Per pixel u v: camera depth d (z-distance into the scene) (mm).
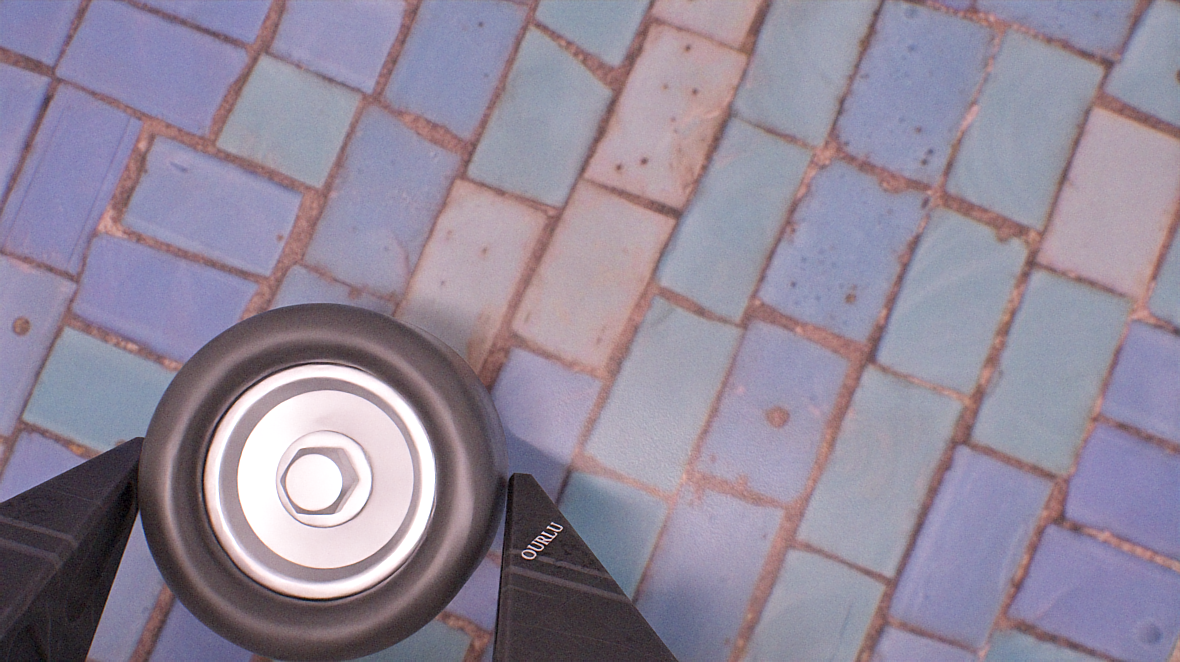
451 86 191
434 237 190
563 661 120
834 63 189
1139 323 186
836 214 188
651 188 190
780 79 190
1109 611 185
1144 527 185
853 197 188
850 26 190
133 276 192
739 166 189
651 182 190
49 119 193
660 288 189
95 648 189
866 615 186
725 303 188
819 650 186
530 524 149
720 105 190
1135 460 185
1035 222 187
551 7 191
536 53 191
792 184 189
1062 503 185
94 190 192
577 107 190
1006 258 187
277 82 192
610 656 122
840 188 189
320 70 192
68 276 192
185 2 193
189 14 193
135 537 190
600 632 126
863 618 186
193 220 192
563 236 190
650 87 190
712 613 186
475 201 190
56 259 192
